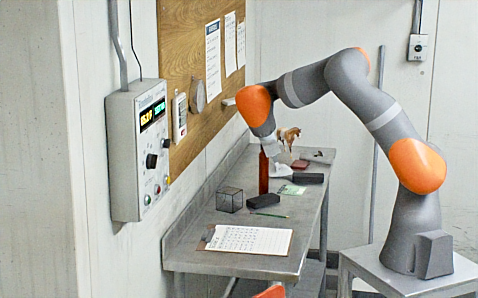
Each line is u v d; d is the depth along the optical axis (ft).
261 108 8.722
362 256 8.772
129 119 6.052
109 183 6.269
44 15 5.170
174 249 8.157
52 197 5.582
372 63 12.181
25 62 5.304
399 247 8.360
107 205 6.288
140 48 6.851
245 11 11.260
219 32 9.662
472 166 12.333
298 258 7.945
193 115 8.672
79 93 5.543
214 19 9.380
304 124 12.725
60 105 5.345
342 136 12.646
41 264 5.776
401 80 12.164
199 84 8.555
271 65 12.546
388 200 12.806
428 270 8.168
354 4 11.970
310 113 12.646
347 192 12.920
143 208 6.364
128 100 6.006
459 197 12.531
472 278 8.262
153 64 7.247
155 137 6.562
